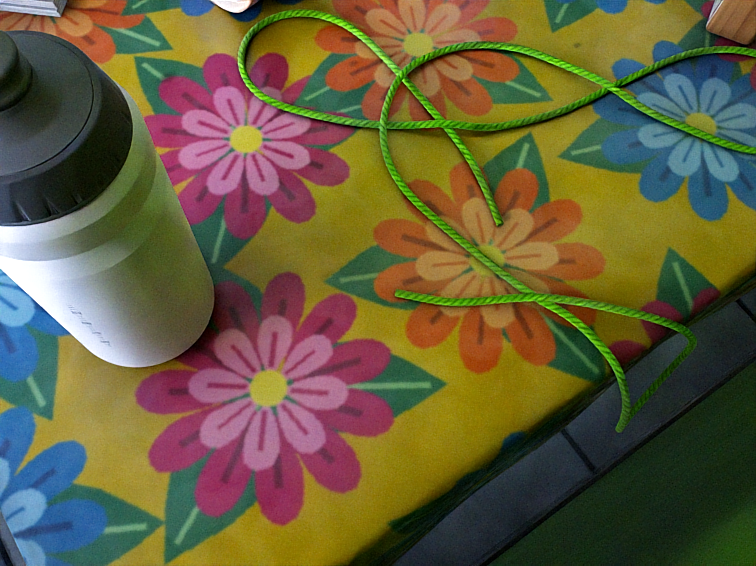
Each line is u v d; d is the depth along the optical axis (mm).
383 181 425
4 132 211
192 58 456
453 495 384
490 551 1016
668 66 467
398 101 449
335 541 344
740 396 833
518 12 481
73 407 365
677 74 465
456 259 407
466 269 404
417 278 401
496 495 1083
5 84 204
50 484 350
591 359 386
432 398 374
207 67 454
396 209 418
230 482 353
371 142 436
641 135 445
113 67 451
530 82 458
